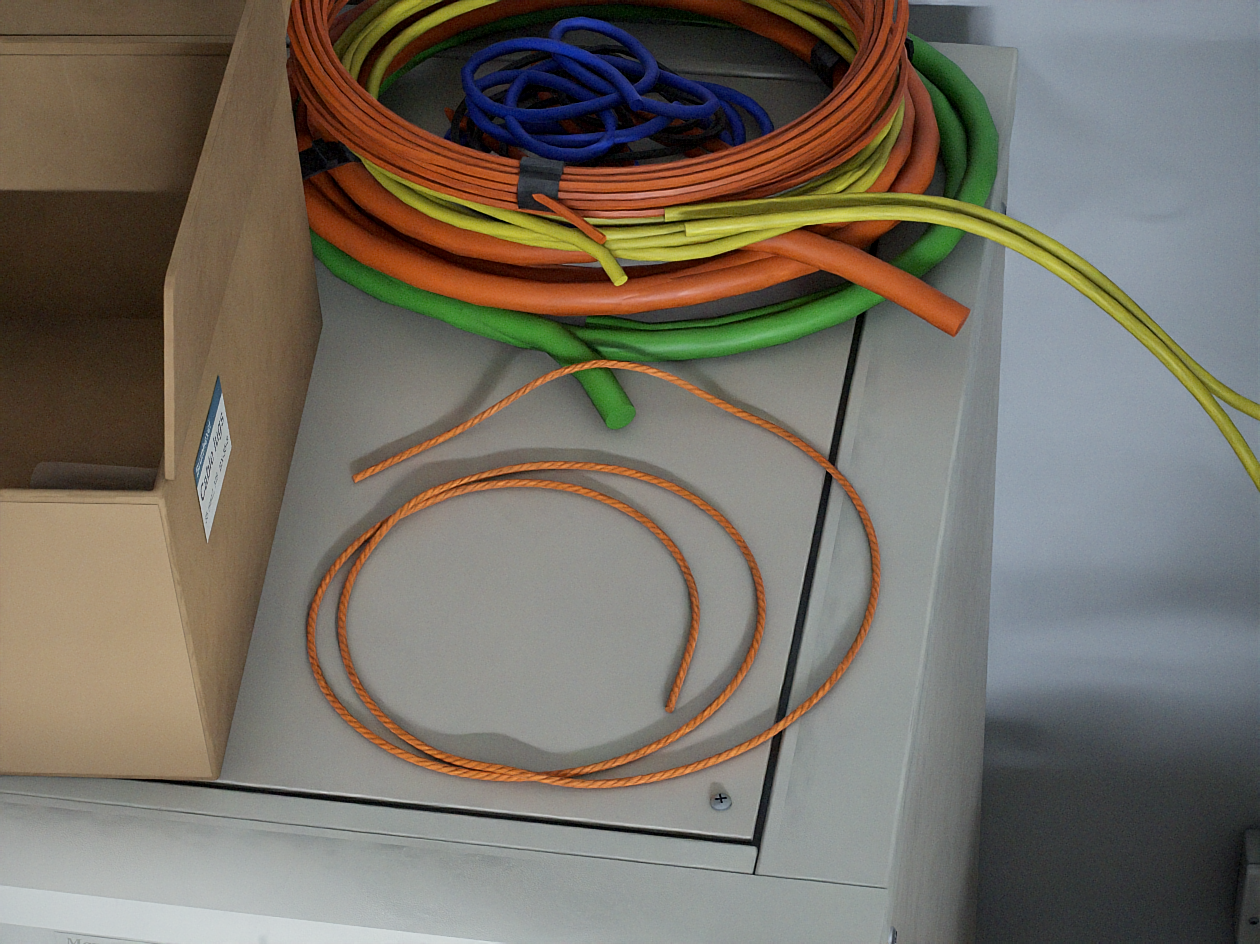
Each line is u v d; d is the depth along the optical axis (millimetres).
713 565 1186
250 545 1163
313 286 1279
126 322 1302
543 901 1068
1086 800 1843
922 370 1263
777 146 1240
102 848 1095
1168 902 1899
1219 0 1467
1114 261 1575
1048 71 1501
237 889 1078
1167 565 1712
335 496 1224
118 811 1107
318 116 1285
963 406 1249
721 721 1126
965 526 1371
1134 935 1922
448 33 1410
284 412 1223
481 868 1080
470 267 1284
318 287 1321
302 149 1336
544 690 1142
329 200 1312
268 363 1191
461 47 1447
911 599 1167
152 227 1270
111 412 1260
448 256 1288
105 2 1225
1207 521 1688
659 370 1249
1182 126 1517
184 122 1233
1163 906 1902
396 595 1182
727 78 1419
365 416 1259
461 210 1261
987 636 1665
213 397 1094
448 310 1282
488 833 1091
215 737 1108
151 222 1268
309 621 1169
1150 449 1657
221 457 1109
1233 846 1861
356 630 1169
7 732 1105
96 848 1095
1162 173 1536
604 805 1099
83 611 1061
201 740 1100
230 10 1219
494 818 1097
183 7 1221
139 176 1253
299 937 1066
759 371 1268
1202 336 1603
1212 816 1845
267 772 1118
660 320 1295
